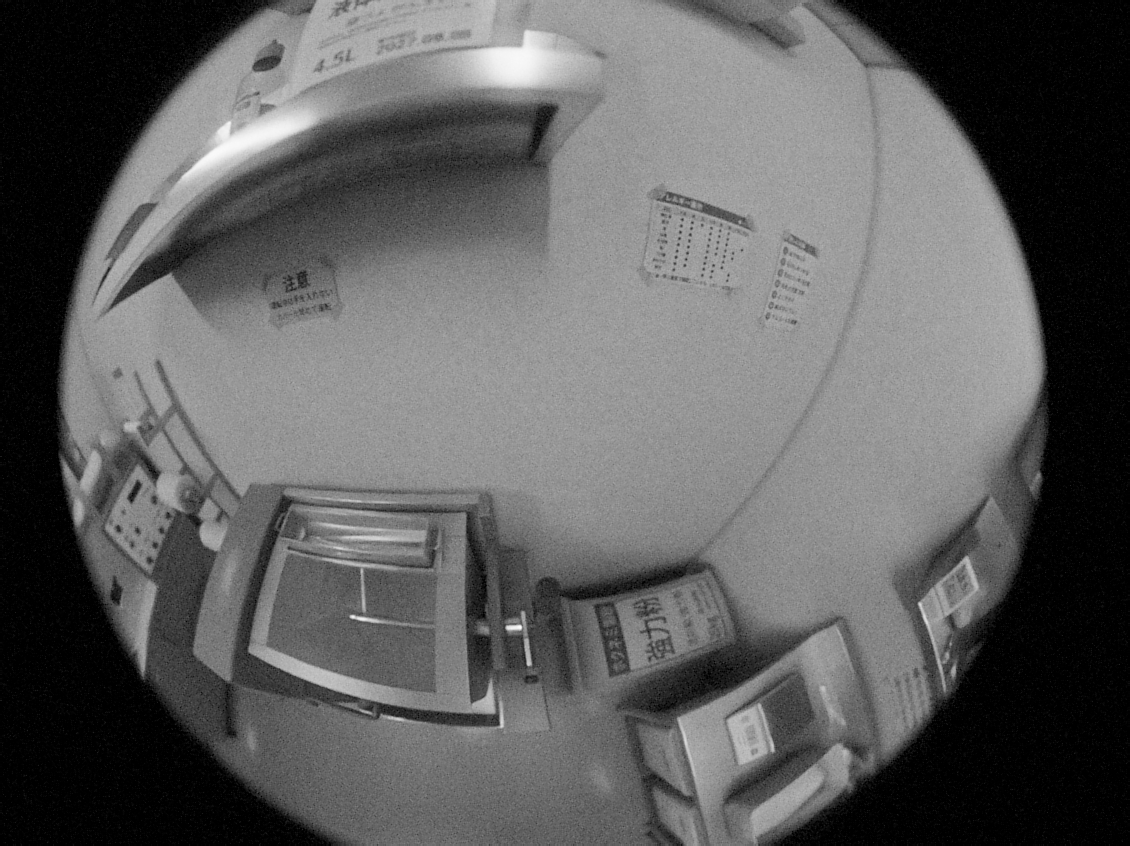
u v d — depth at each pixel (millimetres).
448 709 245
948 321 167
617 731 686
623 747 604
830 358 581
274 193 204
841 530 508
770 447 772
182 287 196
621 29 141
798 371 586
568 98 101
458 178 283
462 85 82
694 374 536
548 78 86
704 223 355
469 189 296
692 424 625
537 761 551
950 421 186
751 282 425
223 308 271
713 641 732
